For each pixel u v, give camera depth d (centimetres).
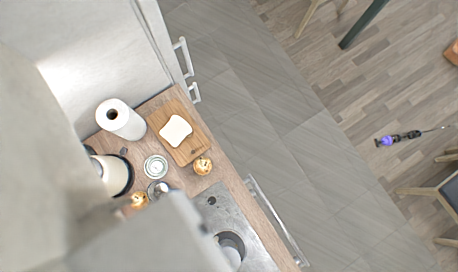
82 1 60.0
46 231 34.5
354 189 205.3
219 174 115.5
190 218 39.3
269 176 206.1
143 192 113.9
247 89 216.5
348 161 208.5
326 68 220.1
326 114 214.1
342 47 220.2
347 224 201.2
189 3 227.7
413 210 203.3
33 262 29.8
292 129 211.9
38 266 30.1
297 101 215.5
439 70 221.1
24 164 38.4
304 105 215.0
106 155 106.7
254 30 224.6
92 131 118.5
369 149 210.2
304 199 203.7
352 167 207.9
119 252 35.3
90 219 46.2
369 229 200.8
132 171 113.0
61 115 61.1
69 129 60.6
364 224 201.3
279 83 217.7
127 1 67.4
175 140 112.1
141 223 35.9
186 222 36.0
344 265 196.7
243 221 112.0
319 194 204.4
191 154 115.2
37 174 39.8
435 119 214.6
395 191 204.4
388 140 205.1
